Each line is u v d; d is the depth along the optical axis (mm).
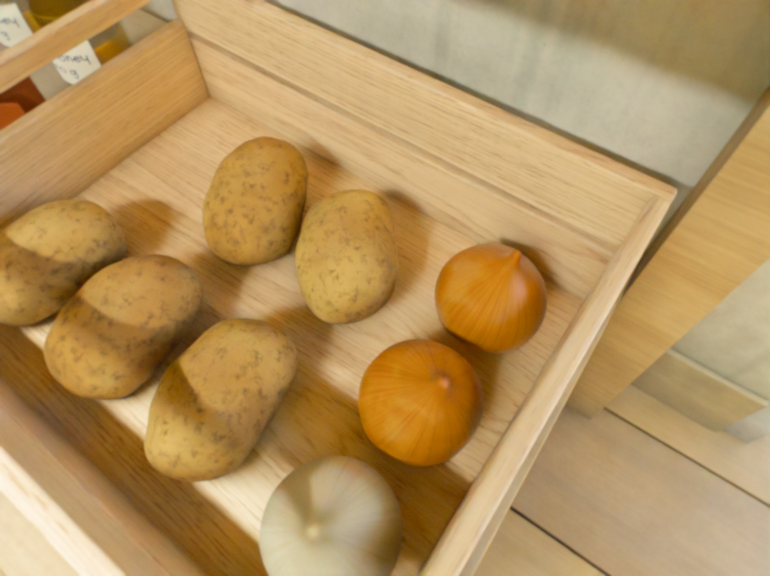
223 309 379
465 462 322
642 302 385
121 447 328
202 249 406
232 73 446
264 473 319
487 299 315
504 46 381
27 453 232
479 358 357
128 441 330
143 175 446
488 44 388
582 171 296
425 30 412
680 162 366
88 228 353
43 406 342
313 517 242
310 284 341
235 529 303
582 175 298
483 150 331
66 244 346
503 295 314
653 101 346
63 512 199
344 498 255
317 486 260
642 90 345
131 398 345
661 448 550
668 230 348
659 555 498
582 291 371
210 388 287
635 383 578
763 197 274
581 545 503
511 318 316
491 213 371
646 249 440
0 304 339
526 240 369
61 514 198
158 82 443
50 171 404
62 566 303
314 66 373
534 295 323
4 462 208
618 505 521
